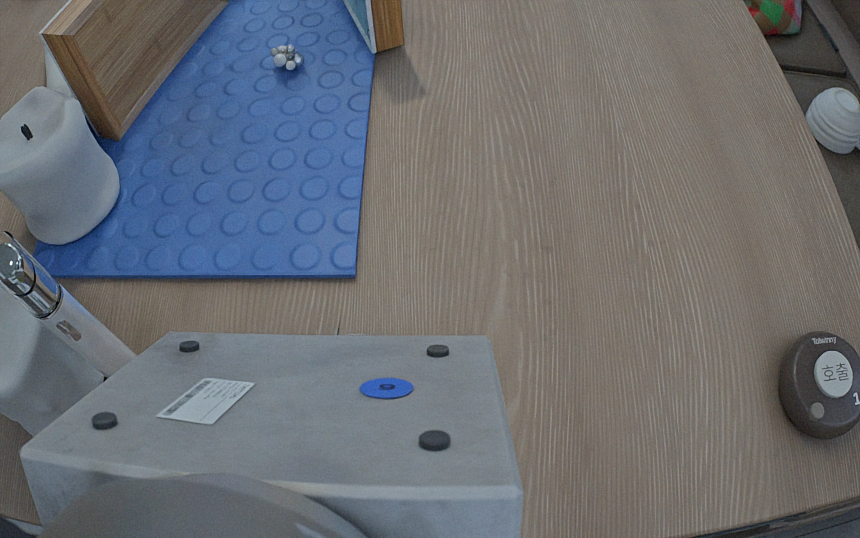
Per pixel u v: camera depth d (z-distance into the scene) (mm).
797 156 360
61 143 290
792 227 333
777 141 367
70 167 302
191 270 326
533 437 282
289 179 354
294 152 363
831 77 816
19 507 261
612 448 277
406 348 171
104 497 76
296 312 317
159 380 144
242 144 369
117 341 258
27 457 101
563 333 307
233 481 96
